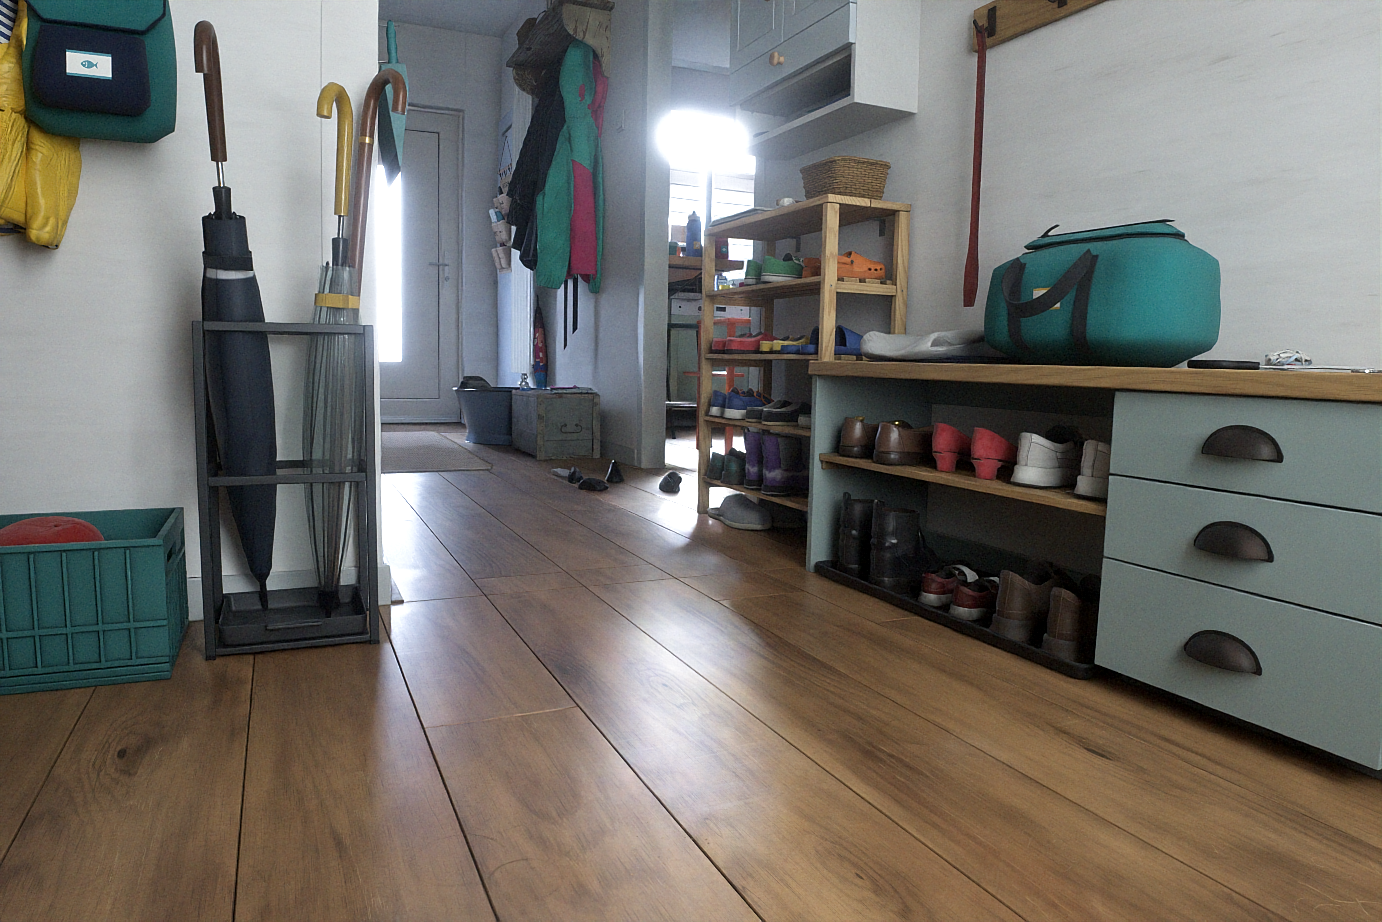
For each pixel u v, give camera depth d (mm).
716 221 2518
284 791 906
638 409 3733
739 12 2431
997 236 1845
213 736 1030
